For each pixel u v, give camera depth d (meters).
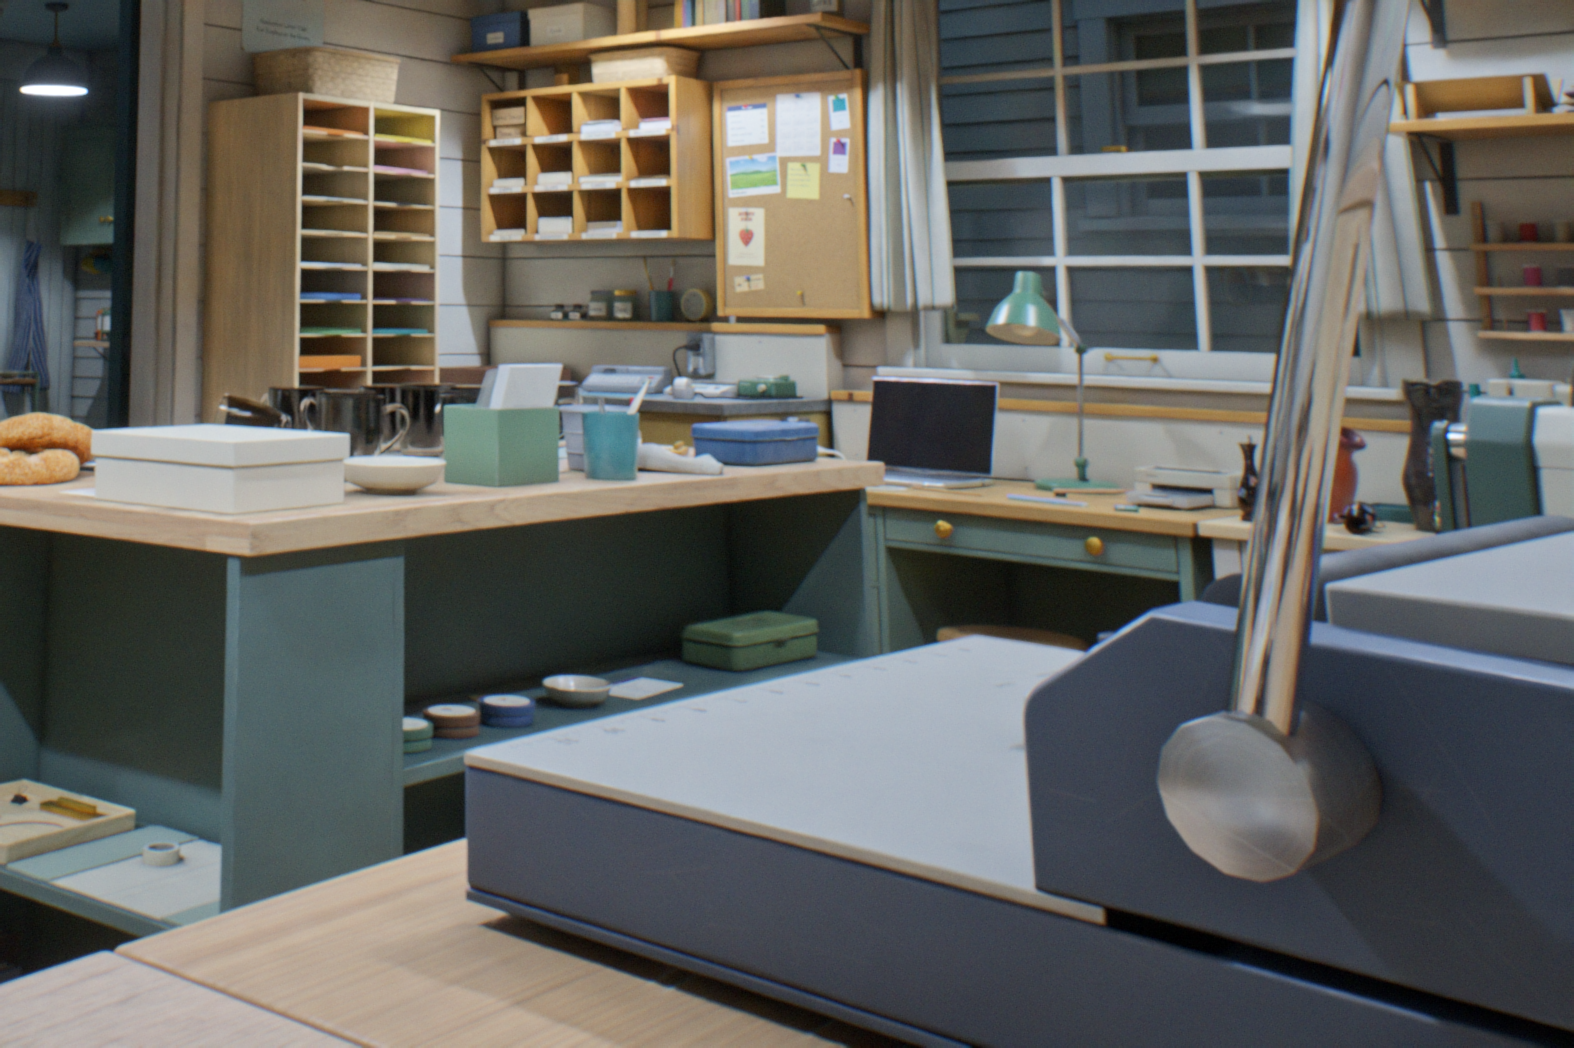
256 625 1.927
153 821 2.305
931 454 4.292
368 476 2.181
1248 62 6.160
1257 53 4.236
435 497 2.181
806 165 4.799
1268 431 0.419
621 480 2.442
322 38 5.061
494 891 0.596
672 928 0.550
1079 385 4.189
